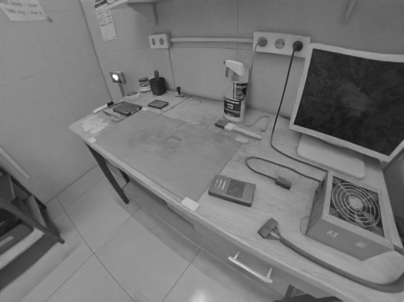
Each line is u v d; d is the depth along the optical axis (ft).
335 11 1.310
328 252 0.976
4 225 3.110
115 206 4.360
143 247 3.499
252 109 2.598
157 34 2.703
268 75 2.184
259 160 1.731
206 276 2.998
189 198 1.429
